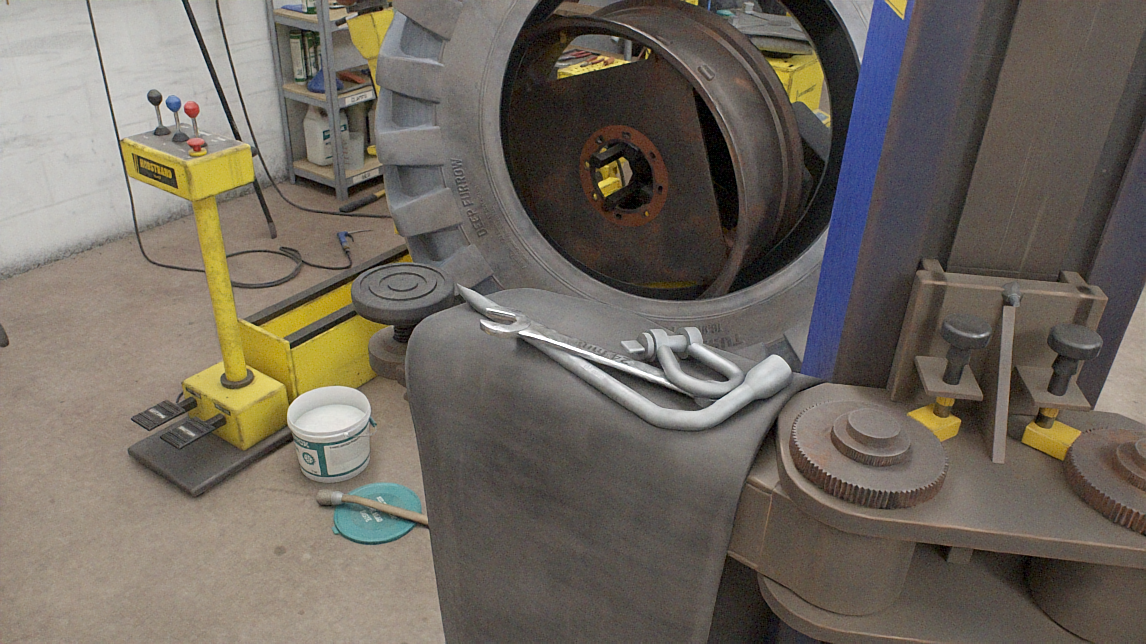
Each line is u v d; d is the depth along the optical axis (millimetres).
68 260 3470
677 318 2369
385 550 2183
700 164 2526
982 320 714
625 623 868
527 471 868
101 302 3194
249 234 3733
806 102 4566
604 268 2887
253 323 2574
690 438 767
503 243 2360
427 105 2361
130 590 2046
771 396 786
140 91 3518
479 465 908
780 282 2360
